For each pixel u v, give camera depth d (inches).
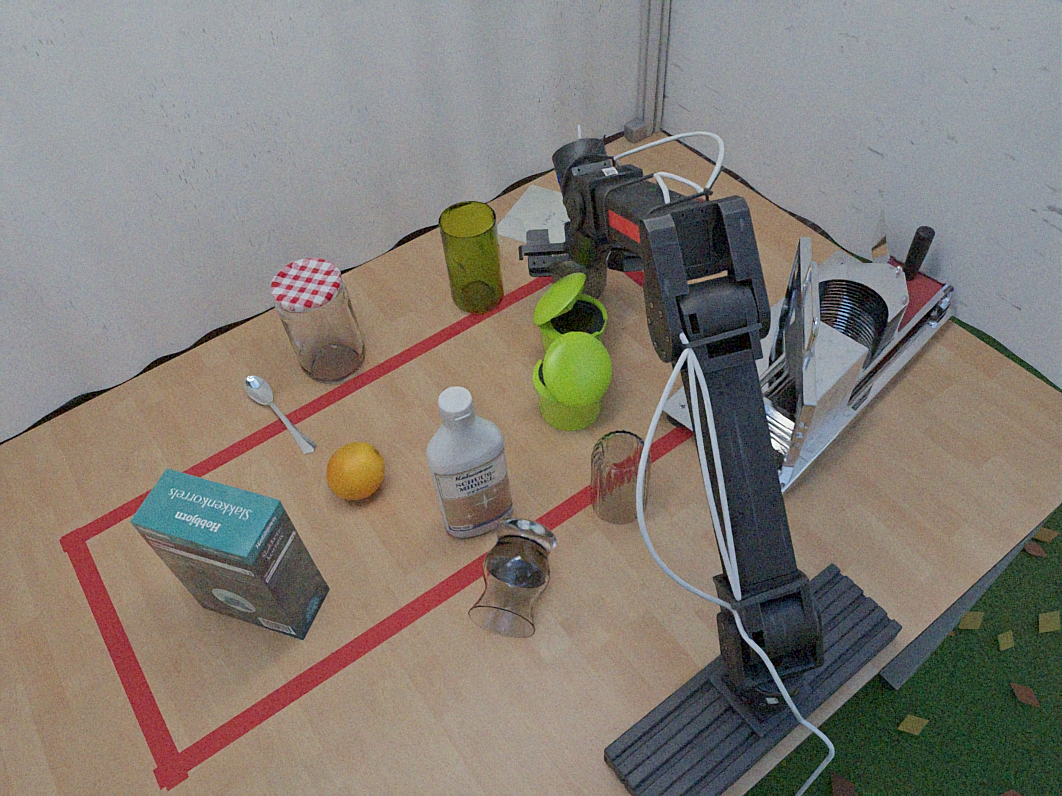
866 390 39.05
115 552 36.62
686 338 25.30
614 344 43.00
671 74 51.63
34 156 34.09
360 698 31.96
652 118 53.58
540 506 37.04
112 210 37.20
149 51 33.81
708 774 28.67
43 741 31.47
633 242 28.54
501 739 30.73
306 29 37.31
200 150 37.80
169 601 34.97
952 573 33.98
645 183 30.61
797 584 26.12
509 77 46.69
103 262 38.82
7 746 31.41
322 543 36.39
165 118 35.97
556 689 31.81
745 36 45.26
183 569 31.32
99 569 36.11
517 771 29.98
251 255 43.09
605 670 32.18
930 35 36.29
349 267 47.78
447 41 42.51
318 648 33.33
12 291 36.96
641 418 39.87
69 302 38.48
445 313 45.07
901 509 36.00
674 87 52.02
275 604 31.03
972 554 34.47
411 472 38.55
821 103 43.21
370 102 42.18
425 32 41.22
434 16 41.18
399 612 34.14
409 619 33.92
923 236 39.33
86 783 30.42
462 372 42.31
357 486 36.07
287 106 39.32
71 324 39.28
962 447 37.87
